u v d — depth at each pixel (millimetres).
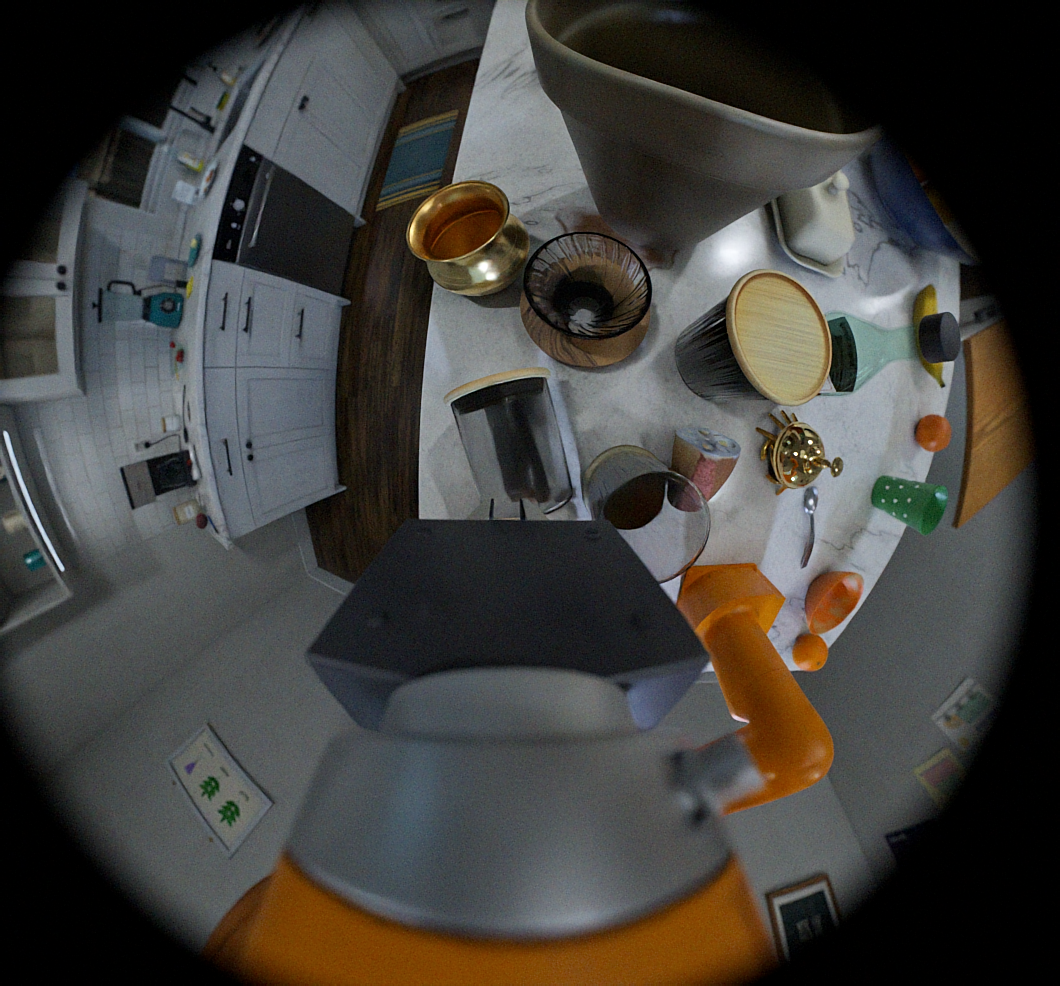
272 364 858
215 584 1084
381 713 52
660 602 63
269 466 1016
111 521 434
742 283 90
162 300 338
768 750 85
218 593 1103
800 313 80
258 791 432
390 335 1181
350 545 1814
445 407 321
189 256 328
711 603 244
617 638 53
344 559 1902
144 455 579
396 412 1333
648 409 255
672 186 71
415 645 53
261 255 532
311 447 1269
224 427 720
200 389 552
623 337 211
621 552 91
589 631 57
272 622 1385
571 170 152
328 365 1200
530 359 273
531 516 159
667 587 318
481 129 136
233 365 669
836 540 198
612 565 83
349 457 1532
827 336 74
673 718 1032
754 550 259
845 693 477
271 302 711
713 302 180
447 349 293
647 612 58
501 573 82
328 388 1261
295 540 1812
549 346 236
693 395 231
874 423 125
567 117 54
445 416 326
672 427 253
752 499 242
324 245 781
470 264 178
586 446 291
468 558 90
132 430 490
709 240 146
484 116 122
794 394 105
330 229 750
